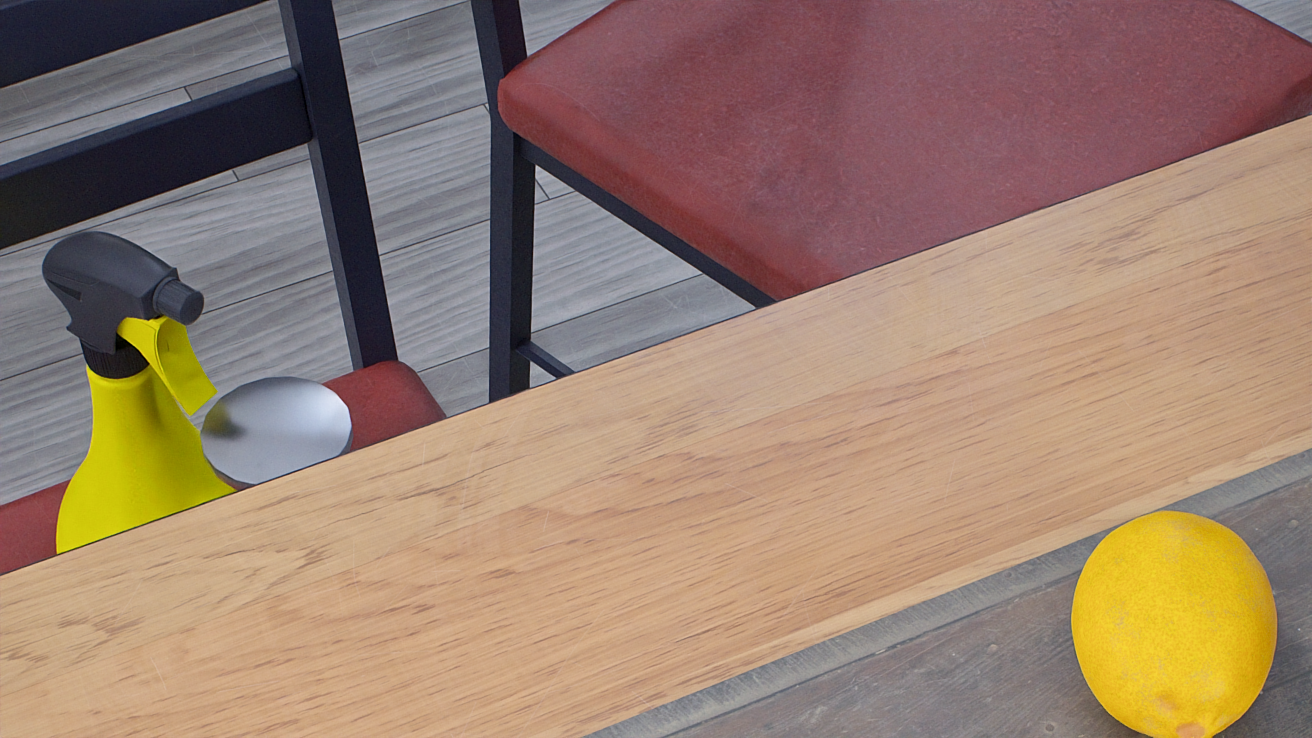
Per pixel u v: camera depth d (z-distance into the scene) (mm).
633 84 1613
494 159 1696
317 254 2198
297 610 982
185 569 995
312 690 957
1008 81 1616
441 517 1012
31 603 984
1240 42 1640
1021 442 1038
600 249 2202
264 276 2181
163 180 1316
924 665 964
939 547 1002
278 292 2169
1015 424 1044
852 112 1596
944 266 1103
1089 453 1034
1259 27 1650
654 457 1032
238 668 964
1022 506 1016
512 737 944
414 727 947
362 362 1455
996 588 988
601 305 2159
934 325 1080
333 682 960
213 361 2117
